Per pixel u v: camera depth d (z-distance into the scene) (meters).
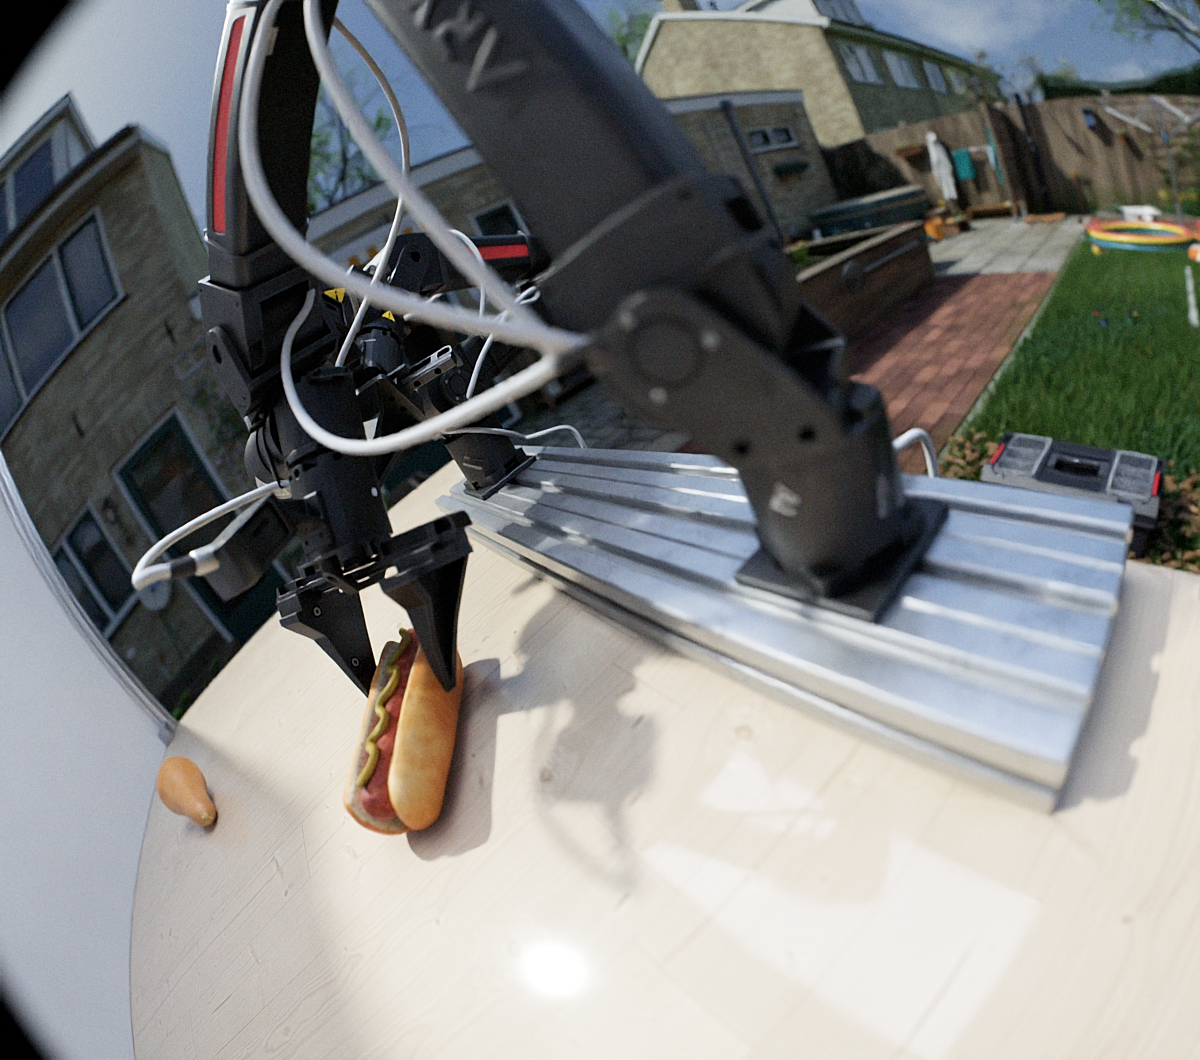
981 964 0.103
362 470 0.248
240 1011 0.117
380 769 0.205
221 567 0.159
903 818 0.154
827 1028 0.104
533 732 0.254
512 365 4.751
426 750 0.224
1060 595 0.155
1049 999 0.084
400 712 0.243
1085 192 4.927
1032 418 1.718
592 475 0.398
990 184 5.896
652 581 0.251
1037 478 1.176
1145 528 0.953
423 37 0.085
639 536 0.291
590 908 0.163
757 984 0.123
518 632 0.337
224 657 2.371
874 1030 0.099
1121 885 0.099
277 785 0.294
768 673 0.210
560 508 0.371
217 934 0.169
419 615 0.247
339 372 0.230
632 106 0.108
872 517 0.174
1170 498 1.103
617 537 0.300
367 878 0.199
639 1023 0.120
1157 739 0.128
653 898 0.161
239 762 0.347
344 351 0.270
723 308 0.132
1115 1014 0.069
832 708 0.184
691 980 0.130
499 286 0.131
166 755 0.460
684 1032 0.115
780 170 6.638
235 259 0.147
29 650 0.211
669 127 0.127
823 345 0.191
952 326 2.875
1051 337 2.186
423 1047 0.116
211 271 0.155
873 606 0.176
